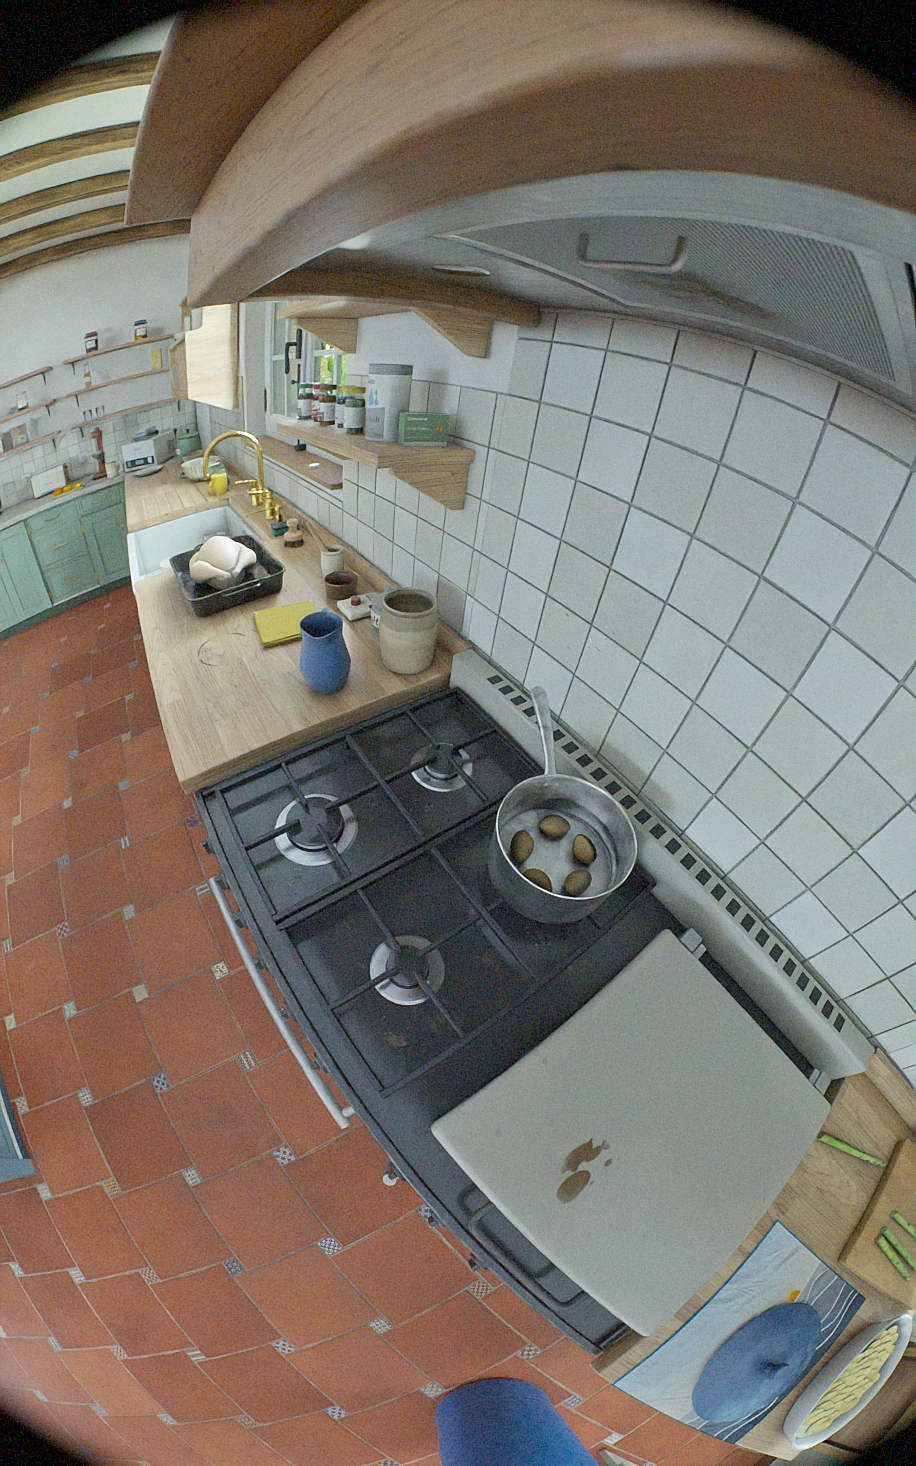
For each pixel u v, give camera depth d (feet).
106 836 4.931
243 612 3.448
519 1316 2.068
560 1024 1.799
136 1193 2.308
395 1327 1.902
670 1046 1.569
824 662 1.352
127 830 5.066
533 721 2.684
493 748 2.938
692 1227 1.008
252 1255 2.219
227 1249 2.194
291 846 2.272
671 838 2.231
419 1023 1.788
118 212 2.082
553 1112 1.376
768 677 1.585
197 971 4.124
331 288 1.021
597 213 0.409
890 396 0.670
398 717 2.875
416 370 2.372
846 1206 0.967
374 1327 1.871
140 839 5.021
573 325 1.437
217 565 3.453
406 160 0.189
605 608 2.135
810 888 1.704
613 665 2.251
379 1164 3.152
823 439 0.978
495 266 0.887
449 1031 1.780
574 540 2.094
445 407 2.318
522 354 1.725
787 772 1.653
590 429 1.703
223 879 2.243
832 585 1.211
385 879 2.242
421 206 0.322
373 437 2.248
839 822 1.498
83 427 6.641
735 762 1.862
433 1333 1.885
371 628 3.446
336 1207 2.775
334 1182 2.953
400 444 2.205
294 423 2.777
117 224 2.609
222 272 0.561
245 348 4.513
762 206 0.194
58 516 6.646
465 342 1.763
